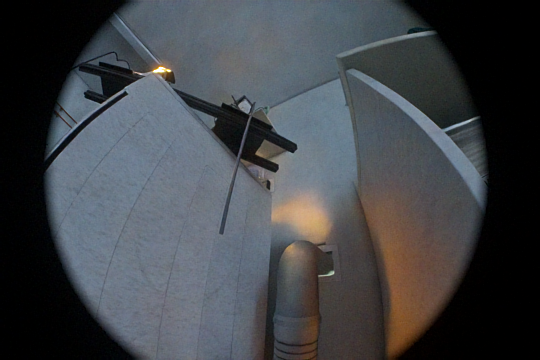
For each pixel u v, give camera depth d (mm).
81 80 1064
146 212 226
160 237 235
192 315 214
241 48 1248
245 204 529
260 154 1158
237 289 353
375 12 723
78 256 92
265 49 1254
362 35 967
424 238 108
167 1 714
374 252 444
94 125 154
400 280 181
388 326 216
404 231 168
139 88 249
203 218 347
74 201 110
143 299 155
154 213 240
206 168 407
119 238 165
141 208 219
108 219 156
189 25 989
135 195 213
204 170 399
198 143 405
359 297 380
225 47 1233
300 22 994
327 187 751
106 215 155
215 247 350
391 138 156
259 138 537
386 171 210
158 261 212
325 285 478
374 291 363
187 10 850
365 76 175
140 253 188
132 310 128
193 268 271
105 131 175
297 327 187
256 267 463
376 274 397
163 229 247
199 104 402
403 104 109
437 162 75
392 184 195
